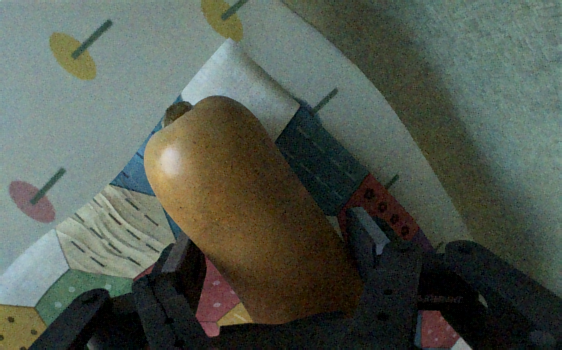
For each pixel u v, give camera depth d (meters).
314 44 0.154
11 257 0.140
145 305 0.091
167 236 0.156
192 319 0.076
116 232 0.149
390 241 0.118
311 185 0.169
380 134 0.174
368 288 0.078
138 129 0.143
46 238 0.141
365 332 0.065
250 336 0.077
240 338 0.076
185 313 0.078
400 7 0.201
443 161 0.307
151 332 0.073
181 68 0.142
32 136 0.132
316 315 0.082
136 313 0.098
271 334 0.076
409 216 0.190
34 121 0.131
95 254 0.149
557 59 0.140
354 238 0.135
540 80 0.156
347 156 0.171
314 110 0.162
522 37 0.147
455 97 0.225
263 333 0.077
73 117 0.135
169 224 0.155
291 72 0.155
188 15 0.137
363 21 0.244
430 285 0.098
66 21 0.125
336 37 0.295
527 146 0.199
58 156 0.137
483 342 0.083
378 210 0.183
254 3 0.143
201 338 0.069
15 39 0.122
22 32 0.122
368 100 0.168
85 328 0.085
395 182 0.183
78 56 0.130
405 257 0.098
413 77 0.248
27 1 0.120
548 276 0.290
